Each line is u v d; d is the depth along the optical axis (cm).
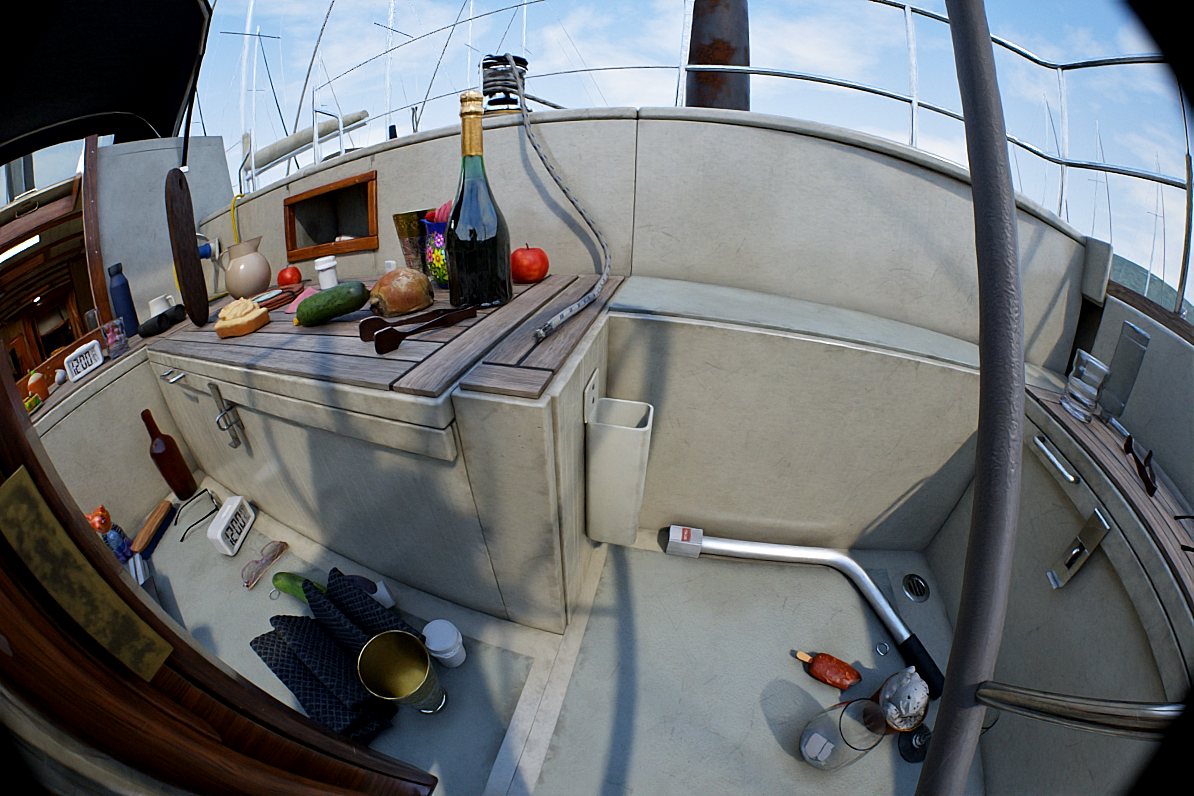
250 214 87.9
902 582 52.0
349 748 14.7
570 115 61.2
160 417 62.4
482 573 47.0
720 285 67.1
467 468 36.7
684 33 68.2
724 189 59.7
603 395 54.7
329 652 38.8
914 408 45.1
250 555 55.8
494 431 33.2
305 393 35.8
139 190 61.8
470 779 30.6
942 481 49.0
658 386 54.9
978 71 7.7
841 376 46.6
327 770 12.2
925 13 34.2
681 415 56.3
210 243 93.4
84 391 36.9
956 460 46.3
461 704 40.1
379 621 43.0
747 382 51.1
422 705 34.2
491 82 64.8
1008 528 9.8
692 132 57.0
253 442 50.7
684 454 59.7
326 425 37.4
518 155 66.7
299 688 30.9
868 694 35.8
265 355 40.0
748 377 50.7
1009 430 10.7
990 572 9.8
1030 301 41.2
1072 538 19.7
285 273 76.4
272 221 86.9
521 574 44.4
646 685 43.7
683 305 54.0
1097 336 29.1
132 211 62.1
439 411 31.5
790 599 54.0
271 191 83.4
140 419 55.6
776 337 46.8
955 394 41.7
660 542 67.4
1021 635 23.3
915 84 48.3
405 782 19.5
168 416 65.2
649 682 44.1
